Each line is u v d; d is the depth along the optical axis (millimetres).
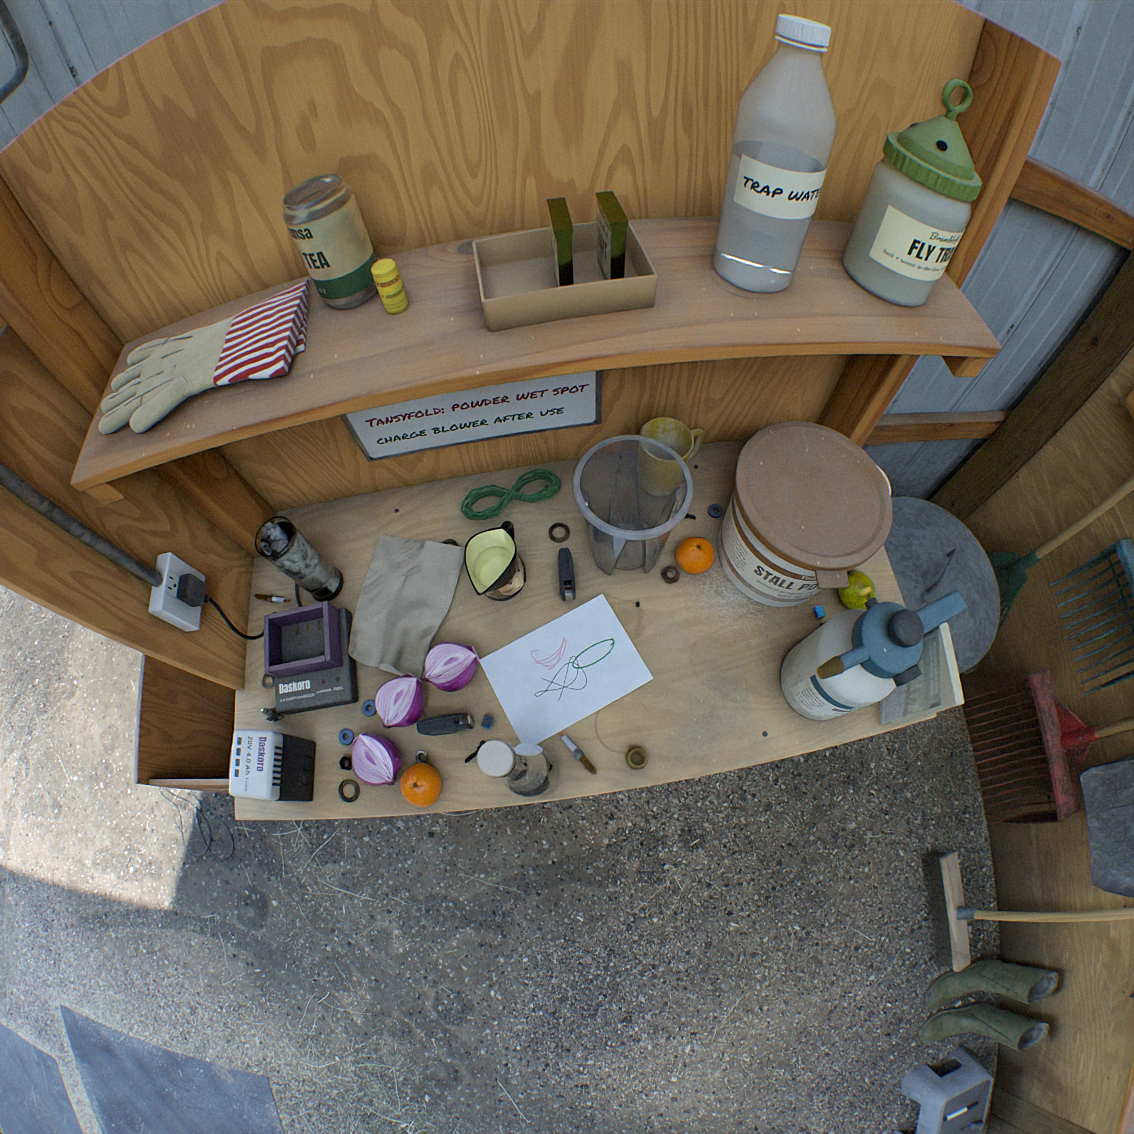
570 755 712
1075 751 891
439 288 456
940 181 294
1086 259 632
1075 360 823
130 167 302
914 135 290
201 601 625
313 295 471
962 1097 788
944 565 1020
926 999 1105
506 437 809
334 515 882
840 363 725
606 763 705
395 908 1375
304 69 285
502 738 726
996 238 650
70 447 440
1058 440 949
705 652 756
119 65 199
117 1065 1050
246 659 789
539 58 319
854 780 1438
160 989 1228
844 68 311
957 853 1305
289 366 431
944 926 1162
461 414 743
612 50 316
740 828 1416
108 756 1571
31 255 304
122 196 325
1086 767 908
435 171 412
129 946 1286
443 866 1422
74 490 448
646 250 463
